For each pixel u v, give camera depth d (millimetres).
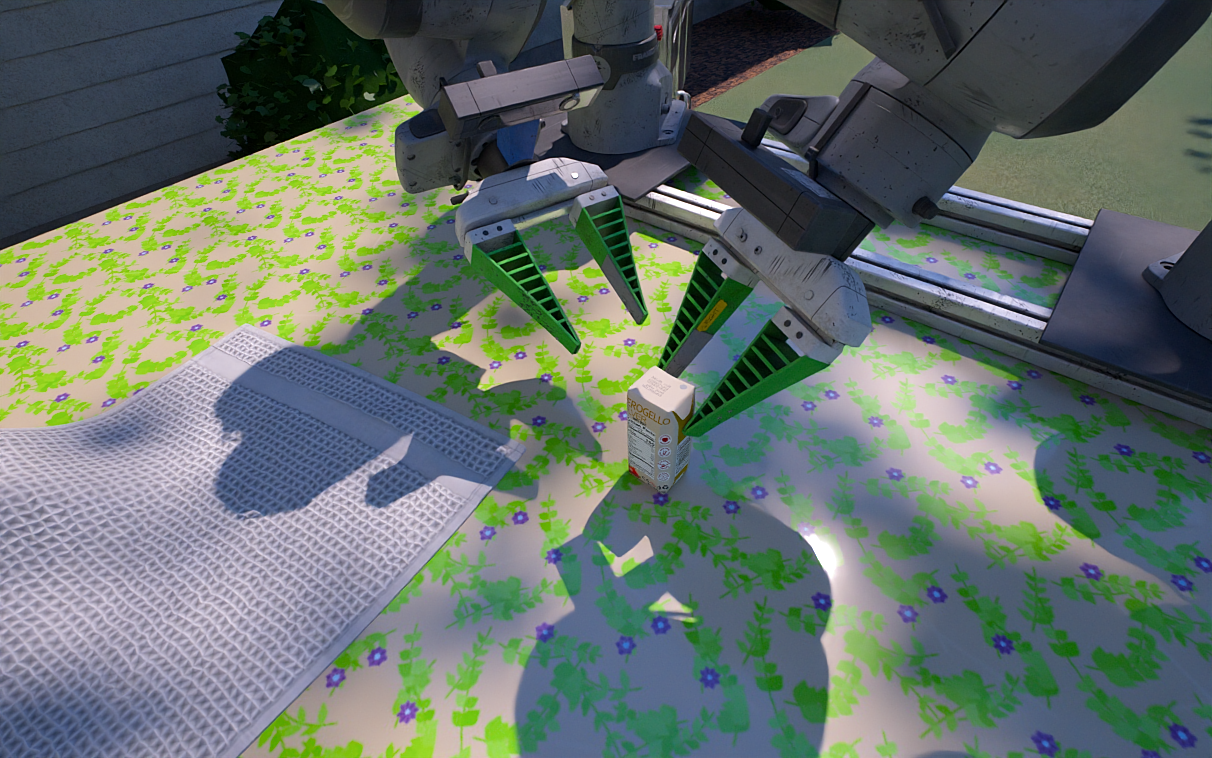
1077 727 359
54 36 1792
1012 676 381
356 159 1005
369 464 529
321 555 466
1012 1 225
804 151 366
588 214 497
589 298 692
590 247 514
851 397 560
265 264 781
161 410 592
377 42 1840
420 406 577
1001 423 529
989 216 716
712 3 4021
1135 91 239
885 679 384
